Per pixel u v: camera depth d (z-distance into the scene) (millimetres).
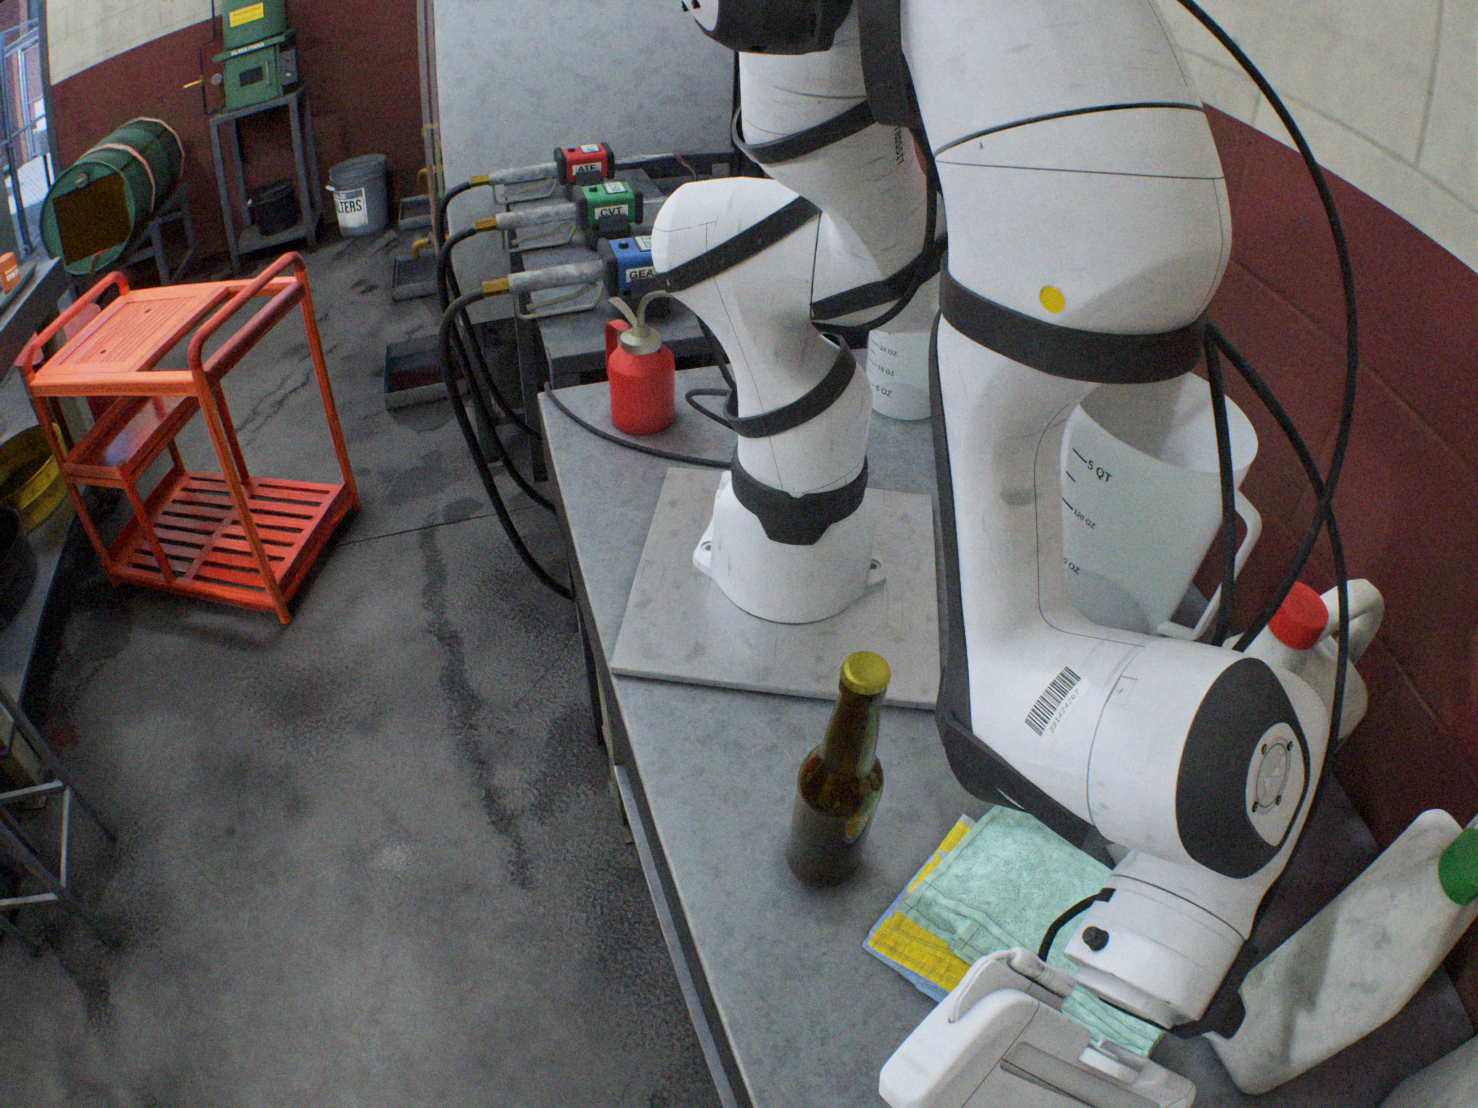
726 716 760
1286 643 468
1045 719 362
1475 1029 475
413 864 1560
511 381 2794
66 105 2770
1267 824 307
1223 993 335
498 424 2397
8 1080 945
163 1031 1184
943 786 713
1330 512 365
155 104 3072
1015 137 245
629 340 987
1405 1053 476
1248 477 804
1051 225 252
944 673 429
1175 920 340
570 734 1817
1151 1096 351
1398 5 407
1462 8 337
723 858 659
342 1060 1237
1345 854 642
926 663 795
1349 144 543
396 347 2883
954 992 336
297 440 2546
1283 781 311
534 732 1814
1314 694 370
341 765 1709
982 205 269
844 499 753
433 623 2020
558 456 1016
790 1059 539
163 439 1853
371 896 1496
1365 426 630
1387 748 647
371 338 3023
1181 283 253
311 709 1807
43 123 4687
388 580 2115
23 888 1314
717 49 1829
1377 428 616
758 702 772
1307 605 467
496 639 1995
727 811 691
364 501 2334
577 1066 1297
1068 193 243
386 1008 1331
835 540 786
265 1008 1280
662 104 1896
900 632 821
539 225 1609
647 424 1041
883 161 502
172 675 1832
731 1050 546
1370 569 654
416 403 2682
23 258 4420
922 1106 307
